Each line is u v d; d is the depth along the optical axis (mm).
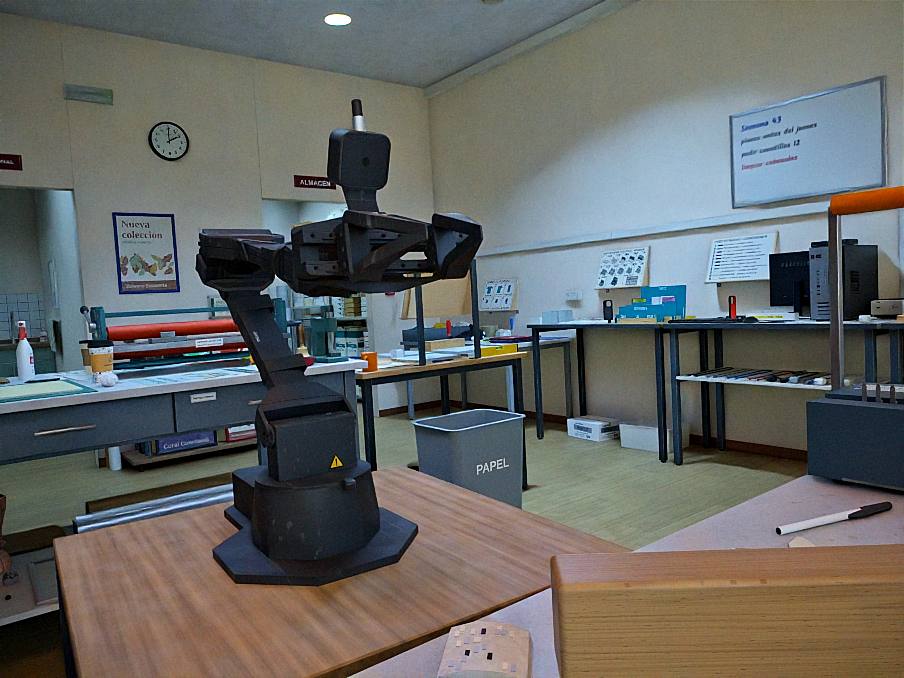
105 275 5083
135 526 827
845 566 352
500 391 6369
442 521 782
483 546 697
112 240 5109
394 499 879
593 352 5427
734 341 4460
